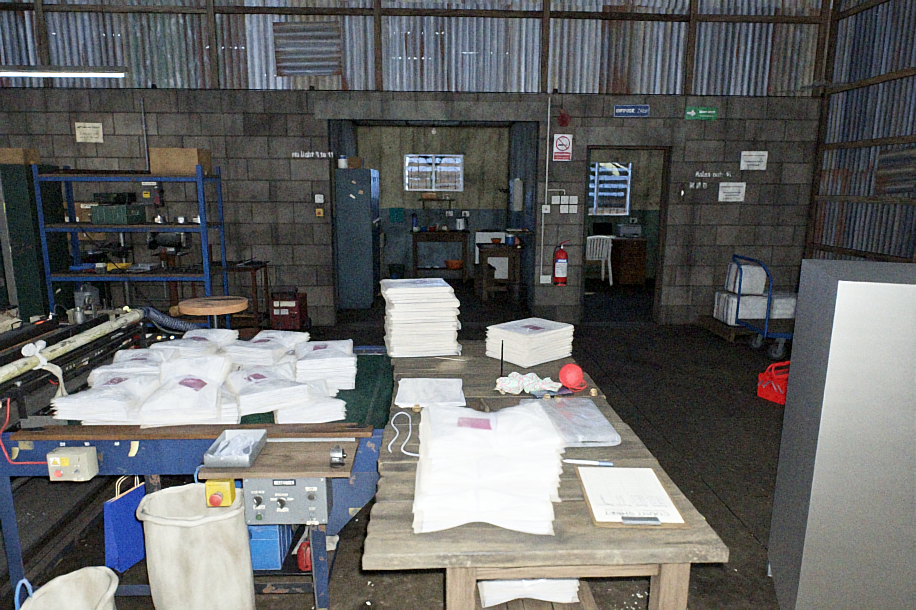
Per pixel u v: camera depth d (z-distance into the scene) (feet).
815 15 22.205
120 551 8.581
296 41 21.600
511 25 21.855
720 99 22.420
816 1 22.136
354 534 9.586
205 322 16.114
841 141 21.788
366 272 26.506
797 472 7.251
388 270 35.193
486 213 34.774
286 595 8.153
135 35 21.439
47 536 9.456
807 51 22.475
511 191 29.135
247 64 21.758
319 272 23.083
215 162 22.148
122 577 8.516
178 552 6.392
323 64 21.795
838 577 6.589
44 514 9.306
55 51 21.454
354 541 9.398
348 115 22.002
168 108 21.714
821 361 6.524
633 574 4.969
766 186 23.120
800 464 7.129
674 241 23.396
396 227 34.729
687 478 11.478
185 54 21.641
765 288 23.905
